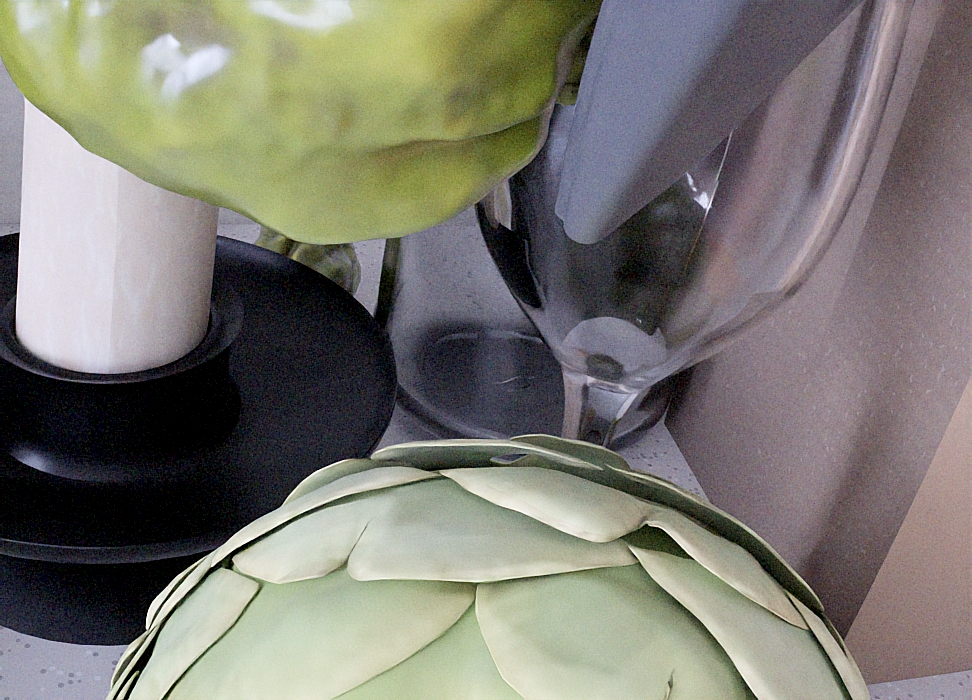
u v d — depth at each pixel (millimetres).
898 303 224
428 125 58
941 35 213
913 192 221
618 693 96
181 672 108
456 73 54
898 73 228
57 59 55
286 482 231
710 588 112
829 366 252
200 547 198
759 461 280
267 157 57
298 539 118
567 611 105
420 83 54
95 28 53
